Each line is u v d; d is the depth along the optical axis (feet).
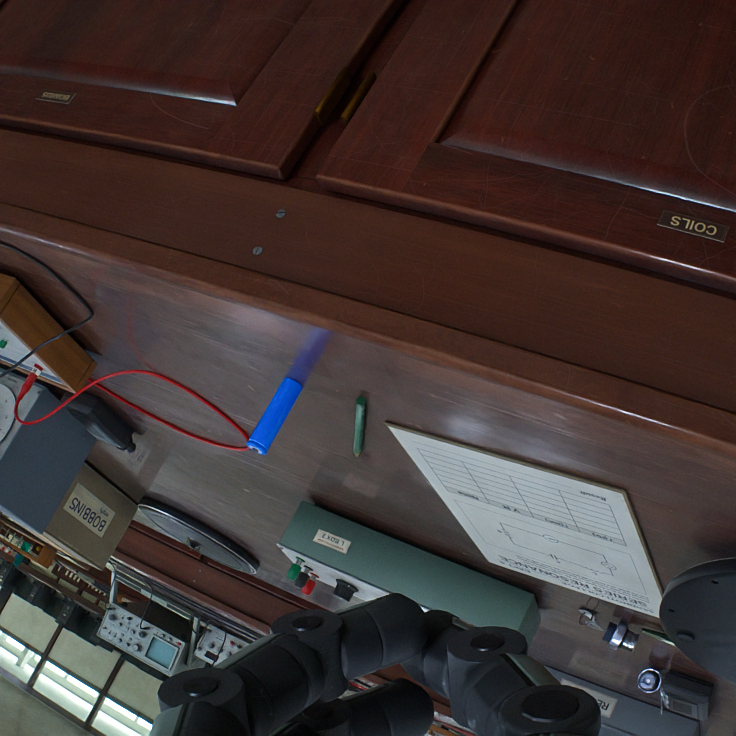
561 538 2.931
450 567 3.722
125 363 3.558
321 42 2.941
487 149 2.576
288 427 3.278
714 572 2.358
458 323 2.378
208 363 3.092
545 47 2.677
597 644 3.931
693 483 2.191
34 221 2.889
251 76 2.973
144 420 4.198
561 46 2.663
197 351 3.041
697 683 3.679
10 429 4.428
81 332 3.488
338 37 2.931
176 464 4.671
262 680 0.666
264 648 0.694
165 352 3.207
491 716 0.672
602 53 2.611
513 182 2.479
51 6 3.505
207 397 3.426
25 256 3.010
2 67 3.425
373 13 2.945
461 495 3.016
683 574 2.484
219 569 10.631
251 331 2.673
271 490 4.188
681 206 2.310
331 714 0.745
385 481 3.293
